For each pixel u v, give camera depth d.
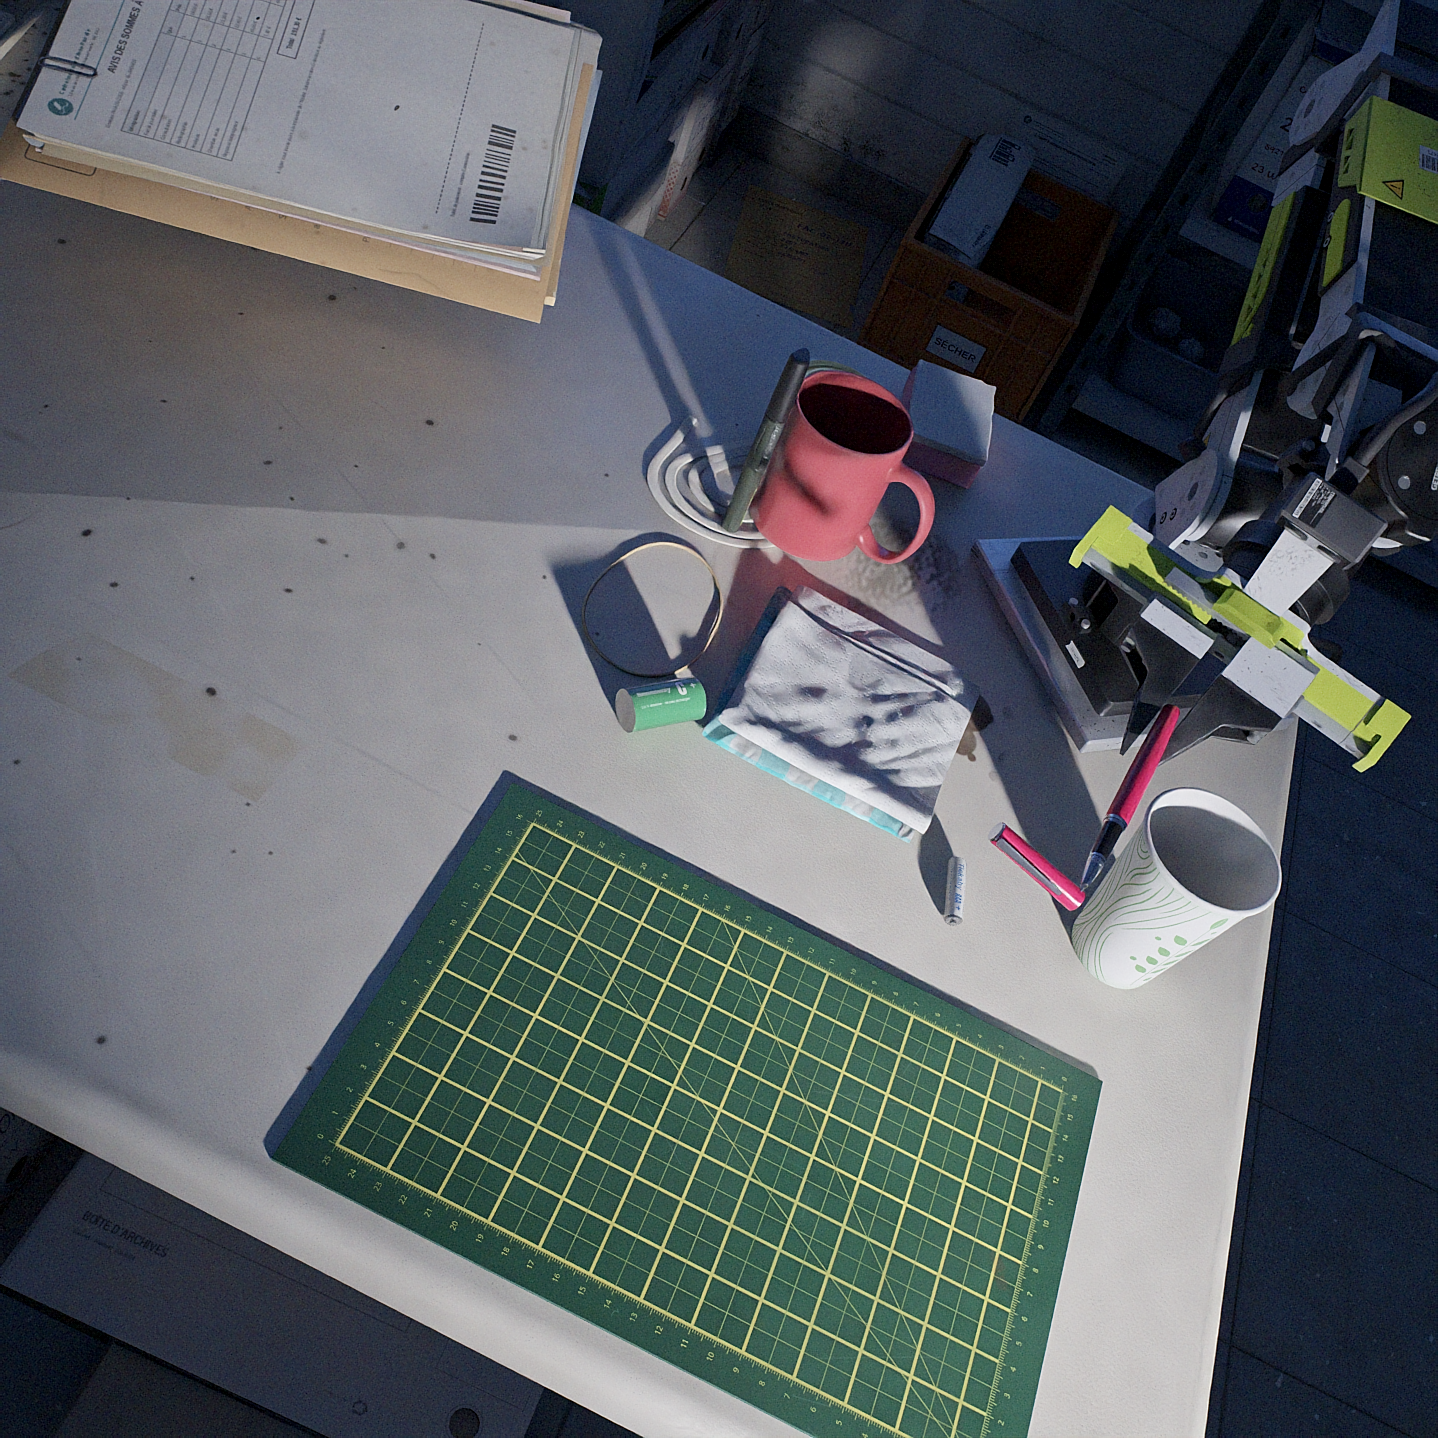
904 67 2.503
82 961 0.676
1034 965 0.835
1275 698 0.744
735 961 0.776
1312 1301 1.585
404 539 0.893
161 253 0.986
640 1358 0.641
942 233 2.267
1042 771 0.930
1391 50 0.856
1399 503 0.697
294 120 0.900
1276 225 0.918
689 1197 0.689
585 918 0.765
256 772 0.764
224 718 0.778
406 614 0.857
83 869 0.703
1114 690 0.953
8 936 0.673
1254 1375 1.513
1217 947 0.883
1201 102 2.374
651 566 0.940
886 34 2.478
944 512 1.061
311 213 0.883
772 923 0.797
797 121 2.633
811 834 0.845
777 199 2.623
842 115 2.597
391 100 0.928
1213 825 0.813
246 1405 1.184
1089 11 2.341
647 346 1.078
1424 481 0.699
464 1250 0.645
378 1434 1.193
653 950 0.765
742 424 1.055
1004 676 0.974
